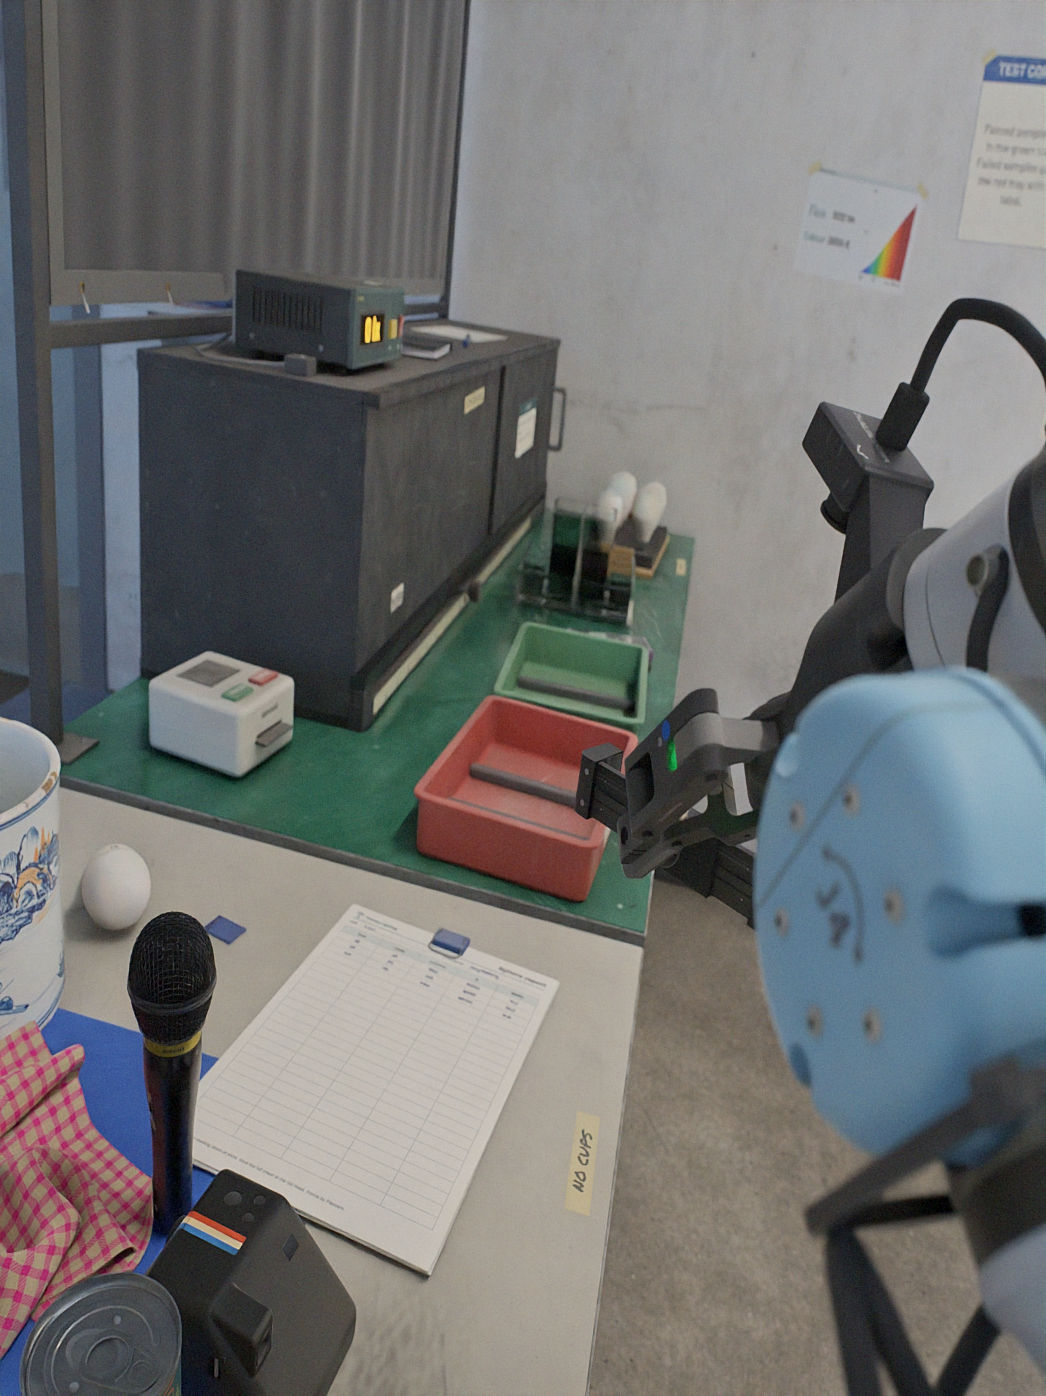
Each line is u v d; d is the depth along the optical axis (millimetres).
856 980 159
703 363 2434
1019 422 2314
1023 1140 145
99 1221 598
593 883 1036
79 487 2885
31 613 1070
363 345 1259
